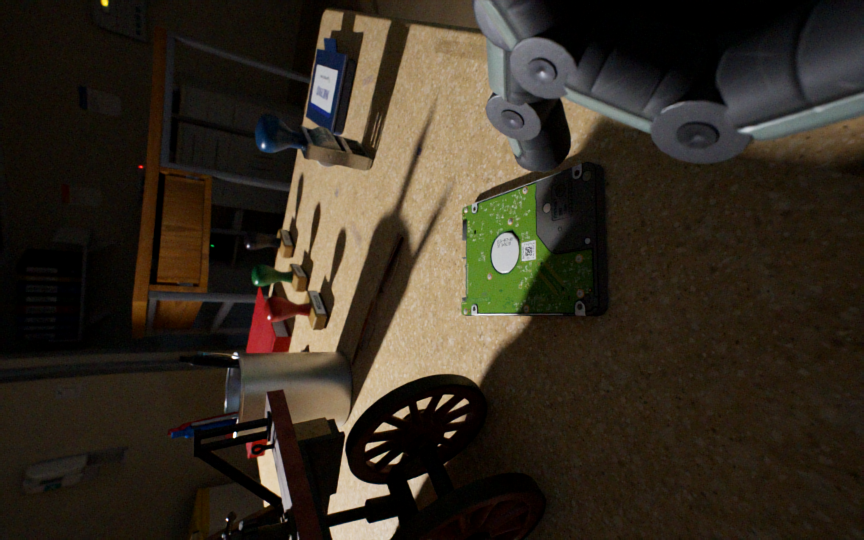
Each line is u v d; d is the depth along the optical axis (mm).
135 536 2881
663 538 172
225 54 1804
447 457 268
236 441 241
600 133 208
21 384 2178
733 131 89
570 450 209
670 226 177
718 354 159
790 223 146
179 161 3221
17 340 3897
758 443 149
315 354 438
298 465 217
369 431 220
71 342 4059
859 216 135
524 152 147
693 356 166
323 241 547
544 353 226
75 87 3271
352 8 2868
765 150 153
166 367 2420
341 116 503
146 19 3246
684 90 89
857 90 74
